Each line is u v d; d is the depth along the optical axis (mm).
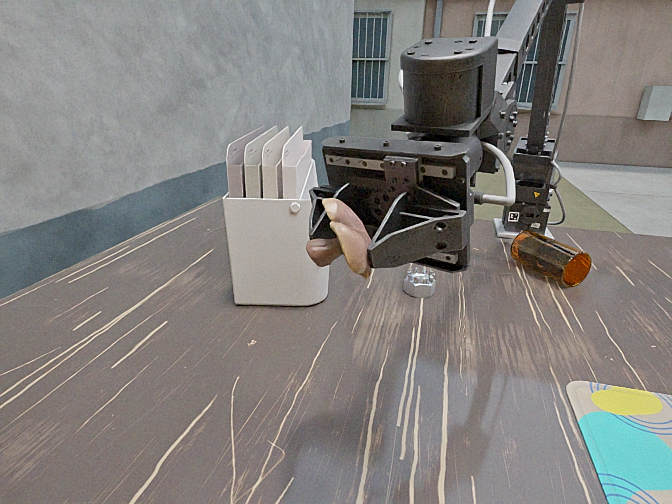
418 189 264
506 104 346
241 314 600
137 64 1174
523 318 608
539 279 734
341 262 783
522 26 470
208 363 494
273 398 442
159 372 477
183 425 405
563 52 7000
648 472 365
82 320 575
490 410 433
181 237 887
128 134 1171
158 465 362
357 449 383
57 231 985
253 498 336
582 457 381
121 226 1185
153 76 1243
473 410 433
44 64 907
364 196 313
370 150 277
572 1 596
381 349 529
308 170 774
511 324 592
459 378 480
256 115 1944
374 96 7617
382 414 425
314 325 577
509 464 372
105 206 1119
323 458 373
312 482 350
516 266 785
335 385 464
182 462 366
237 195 561
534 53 7106
